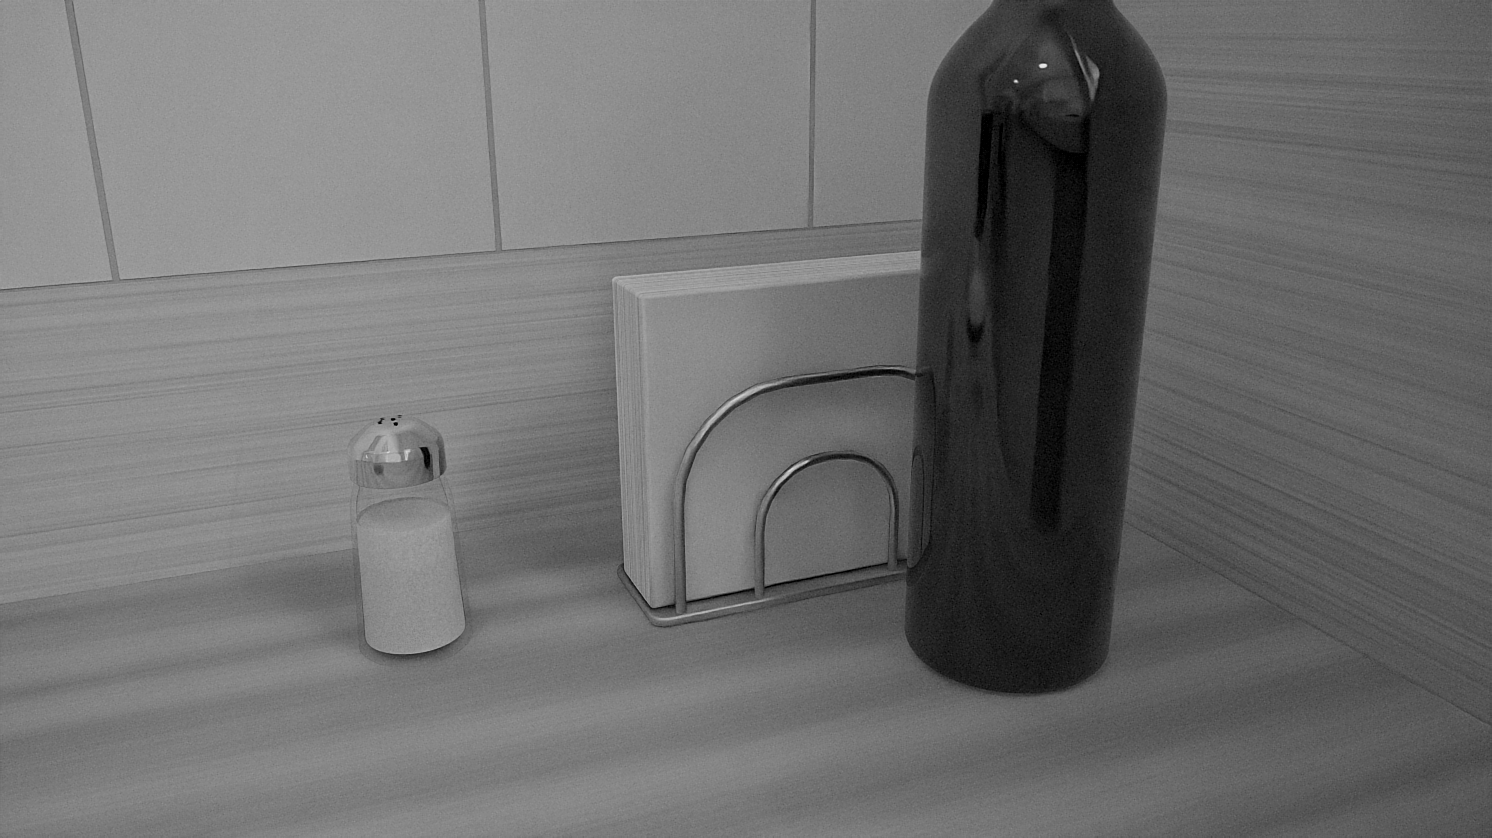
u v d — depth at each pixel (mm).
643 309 412
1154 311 562
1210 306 527
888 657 423
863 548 480
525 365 524
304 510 505
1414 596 447
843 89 544
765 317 431
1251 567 524
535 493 544
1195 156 524
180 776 356
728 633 440
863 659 422
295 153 461
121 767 360
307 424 494
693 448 428
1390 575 456
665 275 443
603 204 516
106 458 467
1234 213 507
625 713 389
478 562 500
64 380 453
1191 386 545
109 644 433
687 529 445
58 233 437
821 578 475
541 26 483
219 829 332
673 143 520
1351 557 473
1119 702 393
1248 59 489
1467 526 423
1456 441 423
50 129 426
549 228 510
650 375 420
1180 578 482
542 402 533
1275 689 400
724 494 447
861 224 569
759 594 459
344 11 453
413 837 329
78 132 430
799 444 453
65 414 457
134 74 431
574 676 411
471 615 454
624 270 529
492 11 474
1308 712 387
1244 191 500
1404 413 441
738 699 397
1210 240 522
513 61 483
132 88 432
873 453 468
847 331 447
